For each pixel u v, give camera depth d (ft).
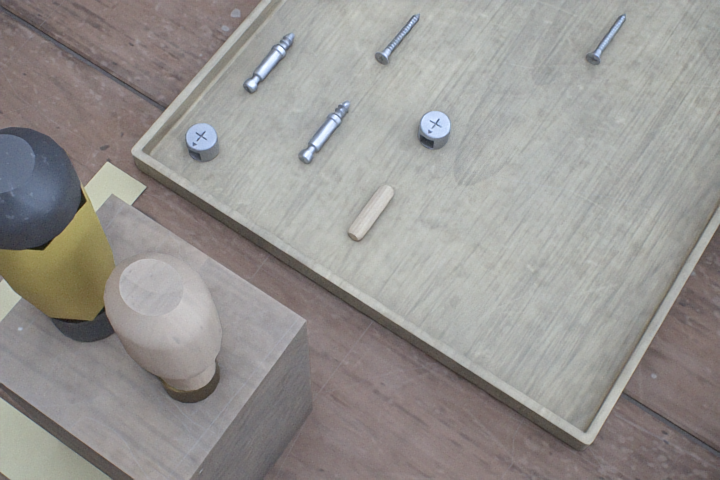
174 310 0.825
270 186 1.571
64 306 0.968
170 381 1.003
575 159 1.600
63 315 1.006
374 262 1.523
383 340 1.493
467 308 1.496
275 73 1.654
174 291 0.831
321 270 1.477
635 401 1.469
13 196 0.787
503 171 1.589
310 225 1.545
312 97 1.637
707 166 1.599
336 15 1.703
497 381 1.414
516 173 1.588
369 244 1.534
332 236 1.539
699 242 1.508
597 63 1.663
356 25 1.695
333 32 1.689
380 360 1.480
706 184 1.586
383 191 1.542
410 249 1.532
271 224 1.545
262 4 1.665
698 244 1.506
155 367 0.891
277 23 1.694
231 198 1.561
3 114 1.635
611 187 1.581
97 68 1.681
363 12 1.706
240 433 1.114
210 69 1.616
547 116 1.631
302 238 1.536
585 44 1.688
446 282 1.512
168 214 1.569
